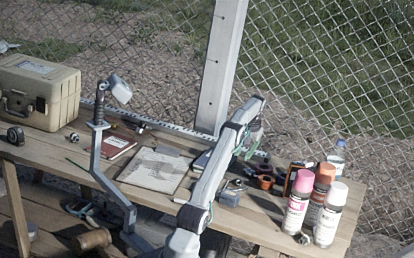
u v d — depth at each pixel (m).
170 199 2.262
